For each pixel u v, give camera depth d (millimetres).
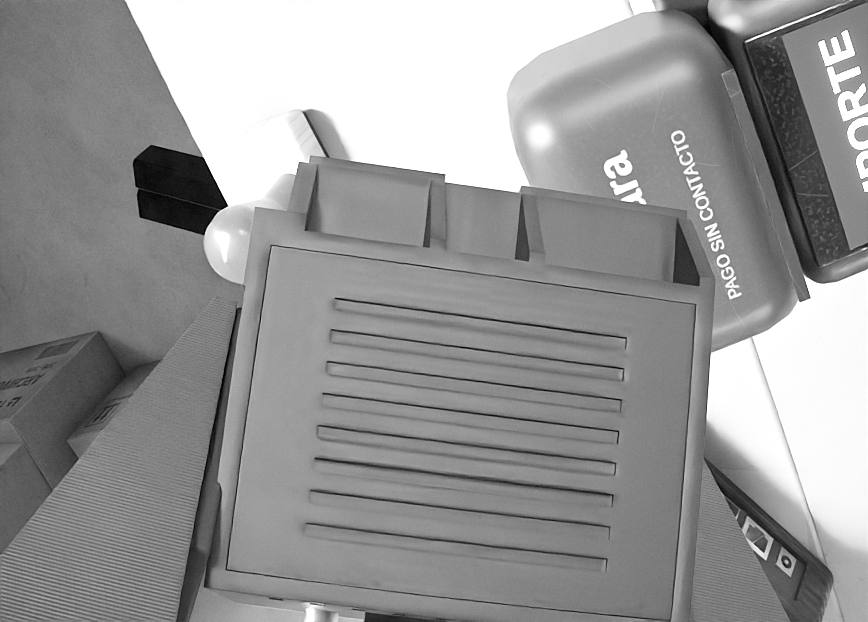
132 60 1823
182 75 567
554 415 125
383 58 519
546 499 124
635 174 300
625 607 122
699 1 323
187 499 115
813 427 531
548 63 314
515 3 482
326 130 551
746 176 303
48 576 104
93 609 103
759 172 300
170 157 1590
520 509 123
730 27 303
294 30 529
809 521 559
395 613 123
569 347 127
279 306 125
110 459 116
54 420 2074
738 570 131
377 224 139
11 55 1917
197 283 2017
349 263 127
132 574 107
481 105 513
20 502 1998
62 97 1920
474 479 124
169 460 118
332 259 126
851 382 511
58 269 2142
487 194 141
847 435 526
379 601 120
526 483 124
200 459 120
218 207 1568
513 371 126
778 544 560
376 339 126
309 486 121
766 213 308
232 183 590
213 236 514
